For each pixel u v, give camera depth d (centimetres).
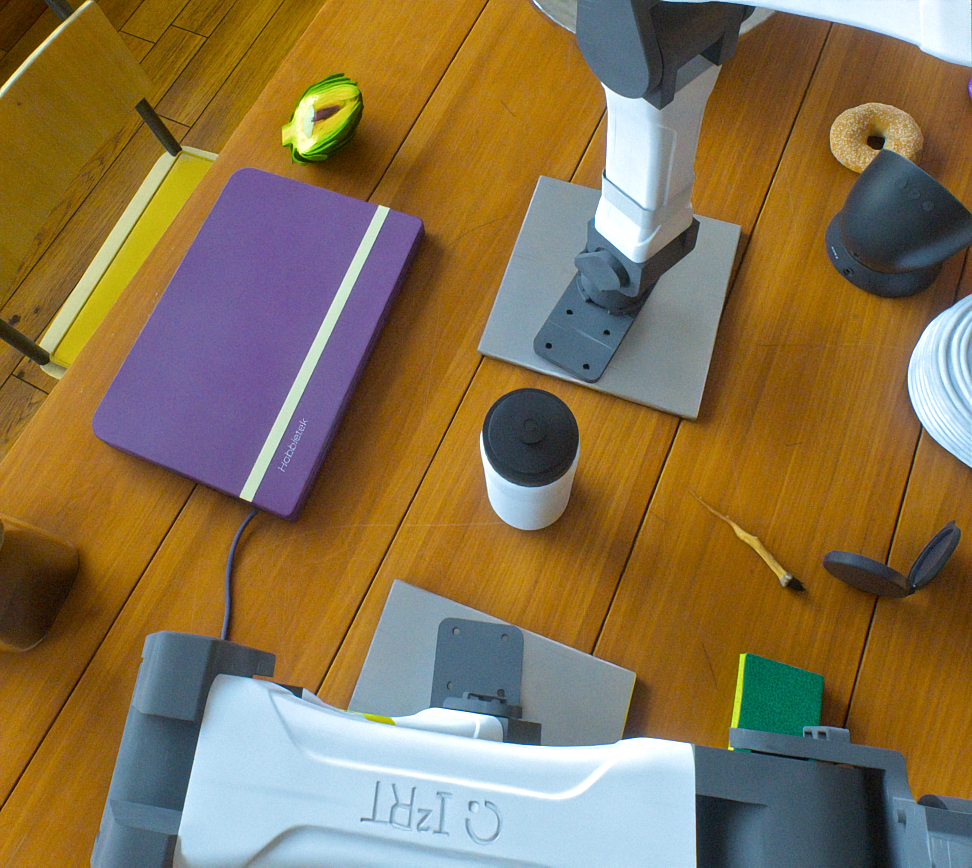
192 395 83.7
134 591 78.1
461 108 99.8
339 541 78.3
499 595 74.7
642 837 29.6
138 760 37.7
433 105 100.5
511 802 30.5
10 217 111.8
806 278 85.5
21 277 183.7
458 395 83.6
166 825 32.5
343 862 30.4
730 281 86.2
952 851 25.8
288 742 32.1
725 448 78.5
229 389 83.6
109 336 90.7
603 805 30.2
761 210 89.7
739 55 99.2
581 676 70.2
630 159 62.8
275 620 75.7
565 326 83.6
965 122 91.9
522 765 31.2
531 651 71.5
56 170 117.2
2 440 166.5
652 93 53.6
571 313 84.9
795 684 67.2
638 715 69.4
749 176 91.6
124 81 121.6
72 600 78.3
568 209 90.8
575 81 99.9
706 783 30.1
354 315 85.9
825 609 71.5
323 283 88.0
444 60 103.5
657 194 63.8
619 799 30.2
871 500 75.1
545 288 86.8
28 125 111.2
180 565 78.8
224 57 207.0
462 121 98.9
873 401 79.1
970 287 83.2
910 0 35.1
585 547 75.8
